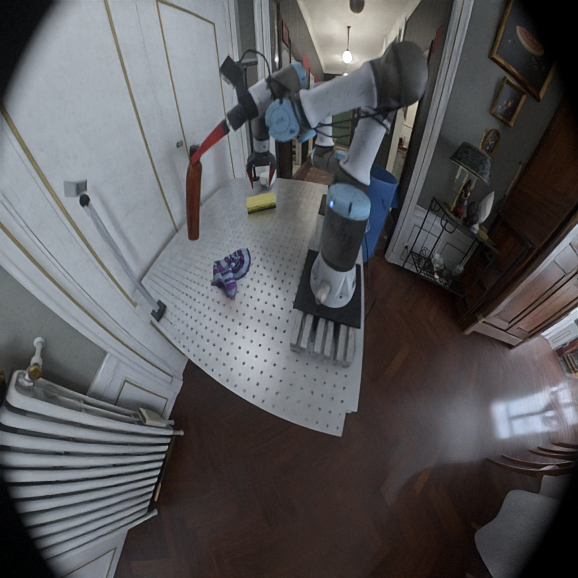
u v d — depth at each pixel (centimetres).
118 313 43.5
